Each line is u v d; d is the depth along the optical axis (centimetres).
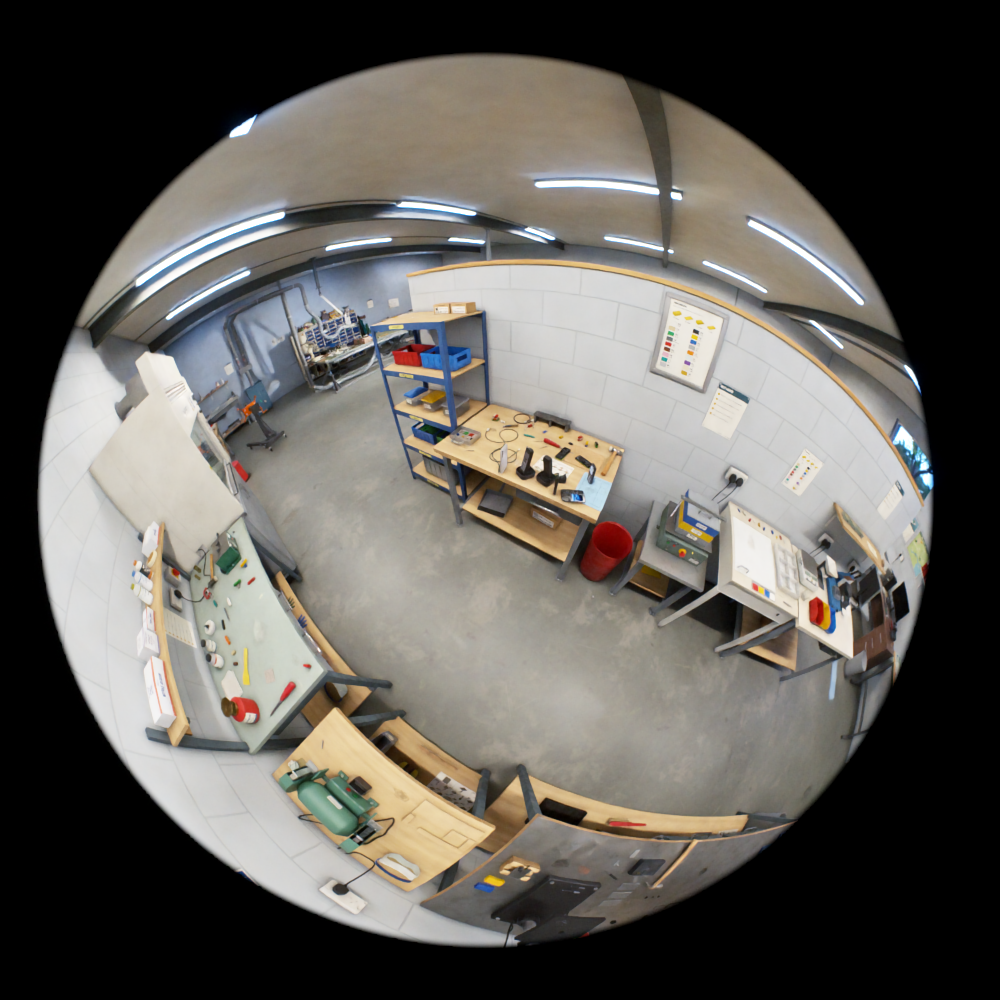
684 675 122.6
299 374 554.1
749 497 108.0
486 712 127.8
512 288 121.9
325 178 55.2
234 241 62.7
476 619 172.6
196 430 135.0
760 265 96.6
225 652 68.1
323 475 288.4
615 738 104.3
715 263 203.7
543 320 128.1
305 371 452.4
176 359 216.7
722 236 94.3
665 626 152.1
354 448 321.3
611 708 119.9
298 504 257.0
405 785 48.4
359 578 195.7
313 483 279.7
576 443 160.1
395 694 135.1
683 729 94.0
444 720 124.1
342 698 111.4
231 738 36.2
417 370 165.5
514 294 124.4
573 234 350.4
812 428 54.1
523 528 200.0
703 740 81.1
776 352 53.0
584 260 497.0
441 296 149.8
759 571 85.4
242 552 109.4
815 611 51.0
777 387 62.6
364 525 233.2
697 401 103.3
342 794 37.5
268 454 342.1
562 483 136.4
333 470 293.3
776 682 82.2
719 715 89.9
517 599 181.4
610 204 143.8
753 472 98.5
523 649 156.1
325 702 107.6
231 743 32.8
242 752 34.6
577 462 146.9
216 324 270.9
